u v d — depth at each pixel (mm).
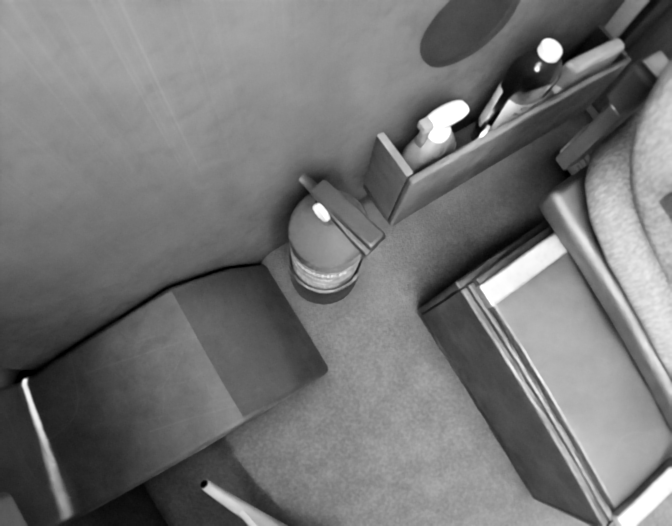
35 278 440
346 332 847
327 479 789
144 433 637
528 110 657
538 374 551
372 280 869
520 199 913
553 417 578
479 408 808
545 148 942
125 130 339
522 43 612
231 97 383
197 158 438
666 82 250
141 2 242
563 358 555
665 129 267
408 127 678
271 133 477
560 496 645
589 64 648
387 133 655
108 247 484
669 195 283
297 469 792
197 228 579
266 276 841
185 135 394
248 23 312
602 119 423
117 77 286
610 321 567
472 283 616
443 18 429
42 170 316
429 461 799
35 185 325
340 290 753
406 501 783
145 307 678
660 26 703
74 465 622
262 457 795
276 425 808
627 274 457
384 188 723
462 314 651
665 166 283
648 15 645
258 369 701
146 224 492
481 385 734
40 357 630
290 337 786
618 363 555
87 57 254
